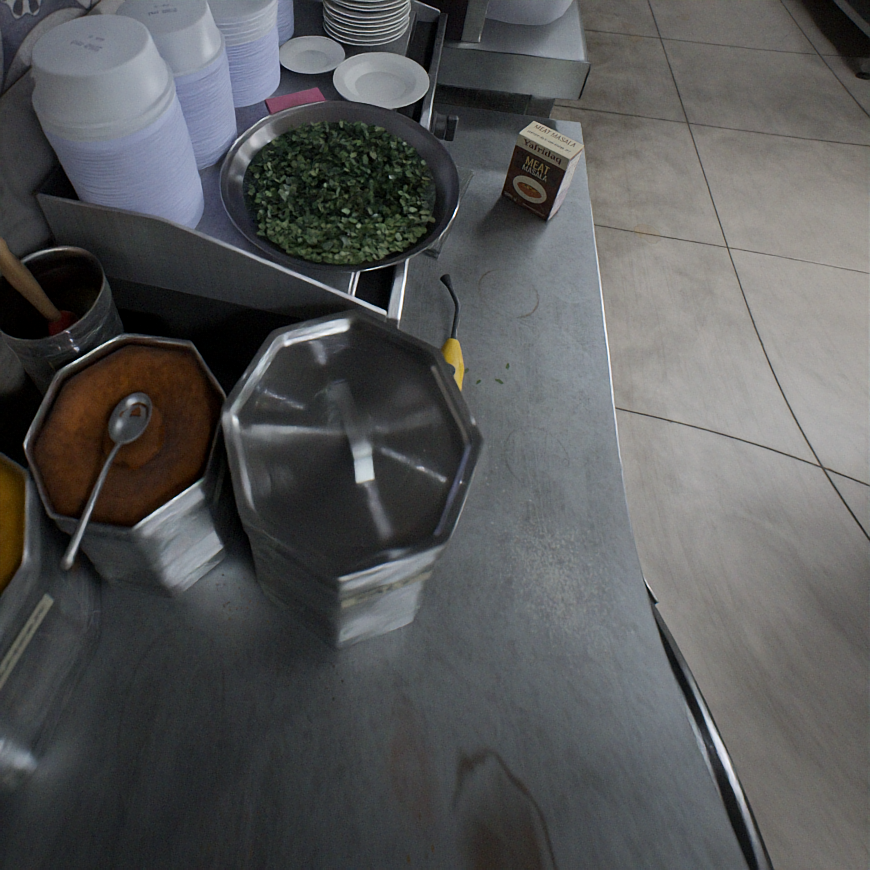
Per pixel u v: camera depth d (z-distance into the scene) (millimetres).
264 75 763
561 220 873
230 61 724
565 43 1002
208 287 586
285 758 489
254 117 756
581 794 488
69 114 479
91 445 486
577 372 702
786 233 1878
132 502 443
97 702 512
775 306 1689
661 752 503
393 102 749
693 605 1226
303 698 505
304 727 497
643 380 1539
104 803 486
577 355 718
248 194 647
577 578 557
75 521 424
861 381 1548
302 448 444
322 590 417
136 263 592
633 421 1463
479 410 673
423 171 654
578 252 830
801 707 1175
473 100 1094
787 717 1166
